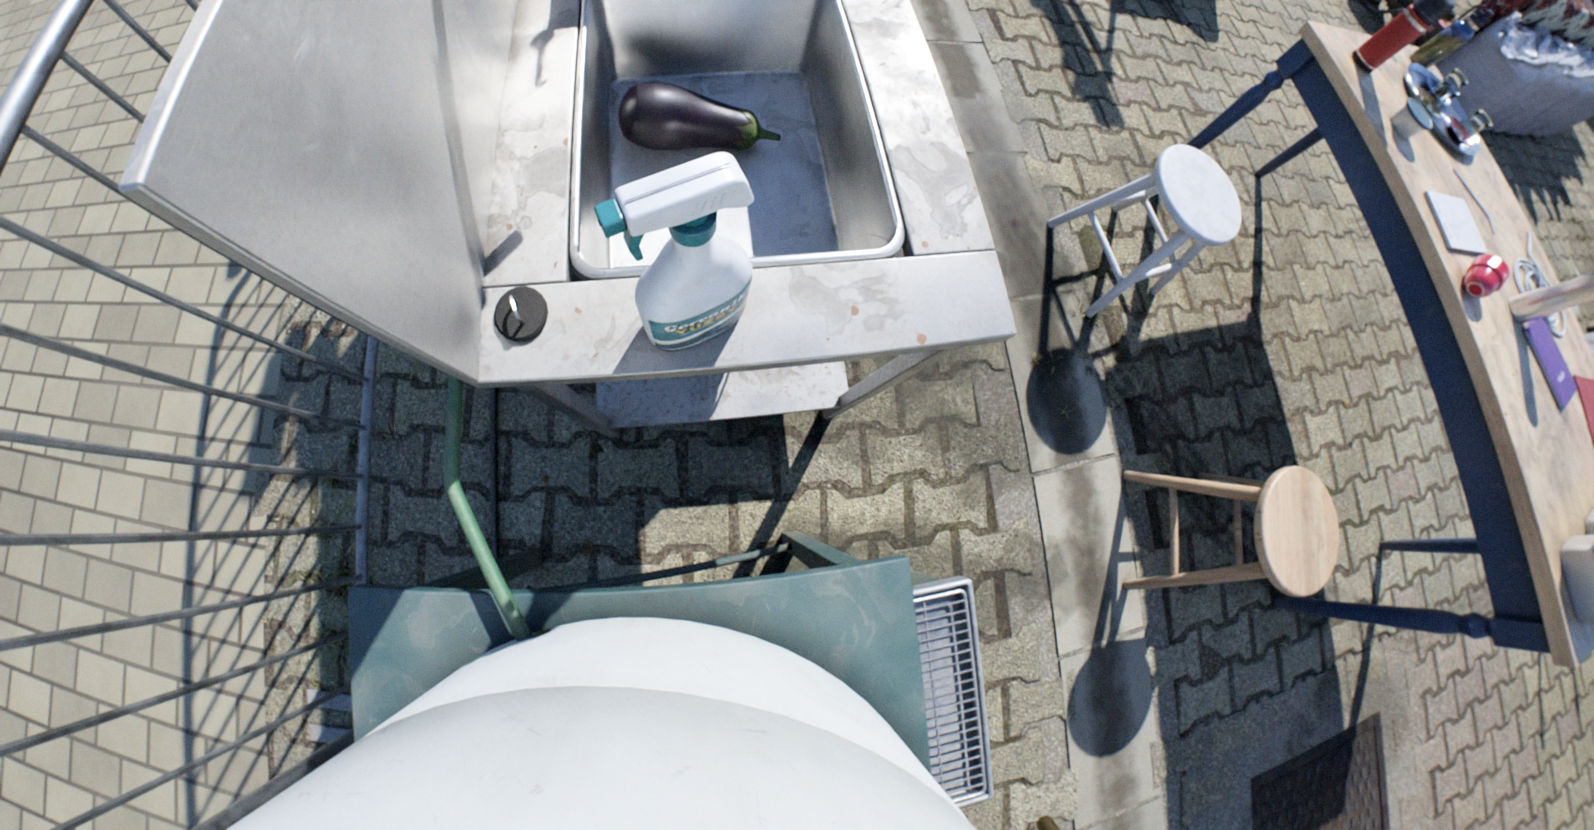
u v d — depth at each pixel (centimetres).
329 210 29.5
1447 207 78.6
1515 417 60.5
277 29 24.1
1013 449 133.9
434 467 127.7
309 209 27.5
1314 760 94.6
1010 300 150.7
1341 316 151.5
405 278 39.1
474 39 55.6
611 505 126.9
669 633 48.9
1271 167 166.1
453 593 56.5
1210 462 131.6
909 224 61.0
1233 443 133.7
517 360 53.8
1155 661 110.7
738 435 134.4
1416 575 113.5
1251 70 198.9
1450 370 74.0
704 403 117.5
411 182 40.9
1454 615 66.0
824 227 84.9
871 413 137.2
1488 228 79.0
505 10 66.9
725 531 125.4
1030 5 200.0
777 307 56.8
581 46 69.6
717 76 95.6
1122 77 188.1
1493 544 60.9
